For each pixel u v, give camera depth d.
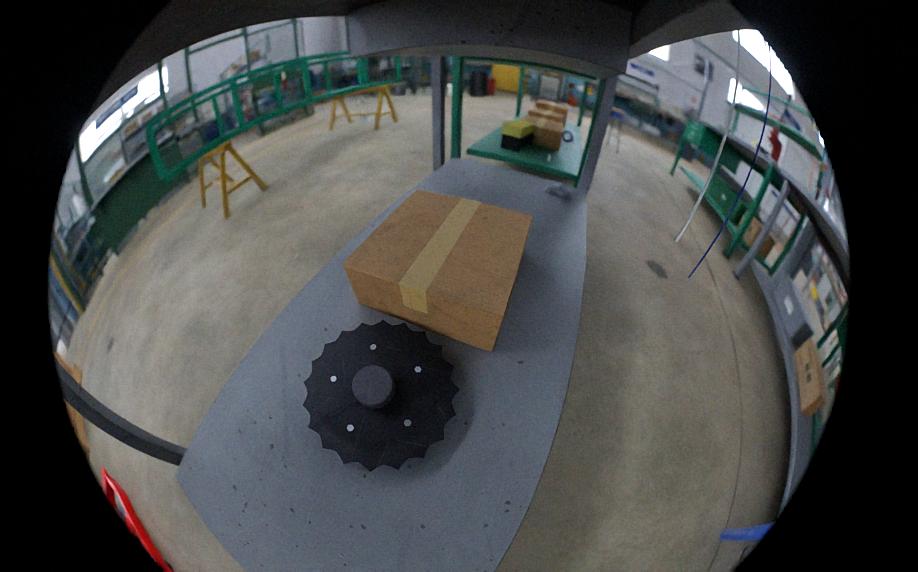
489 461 0.322
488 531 0.244
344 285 0.553
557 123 1.391
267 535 0.186
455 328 0.433
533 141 1.302
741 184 2.758
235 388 0.364
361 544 0.218
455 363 0.436
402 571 0.191
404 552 0.217
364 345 0.429
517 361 0.437
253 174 1.212
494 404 0.386
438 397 0.372
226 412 0.326
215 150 0.944
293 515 0.230
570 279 0.573
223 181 1.018
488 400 0.390
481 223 0.509
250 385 0.375
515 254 0.448
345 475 0.296
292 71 2.574
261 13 0.145
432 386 0.384
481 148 1.184
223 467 0.248
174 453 0.220
